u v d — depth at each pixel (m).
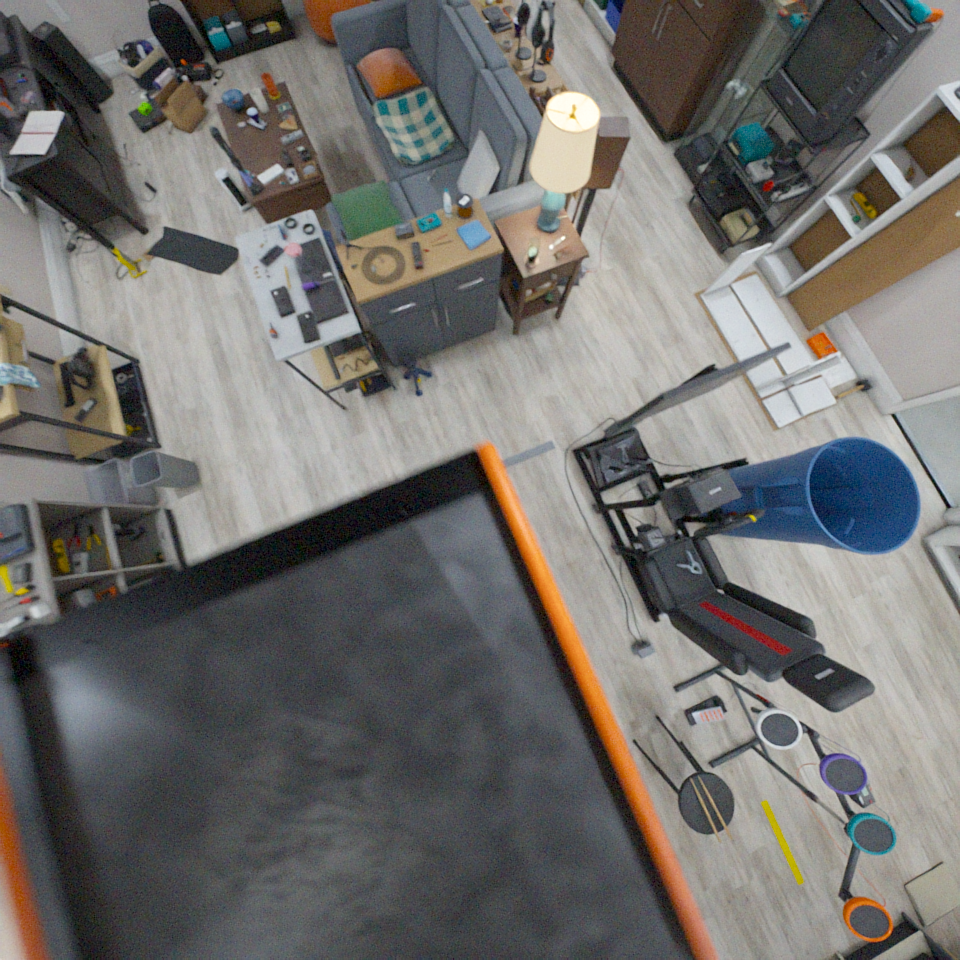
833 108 1.519
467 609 0.312
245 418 2.198
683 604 1.822
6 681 0.299
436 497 0.326
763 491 1.579
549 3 1.475
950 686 1.929
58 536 1.679
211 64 2.701
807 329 2.299
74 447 1.922
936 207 1.604
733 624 1.558
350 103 2.621
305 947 0.268
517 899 0.274
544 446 2.160
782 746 1.256
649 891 0.275
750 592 1.648
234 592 0.312
